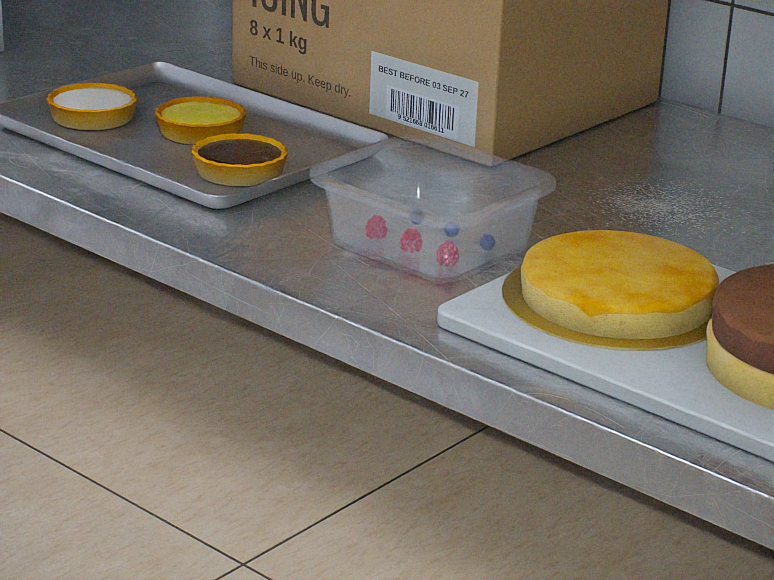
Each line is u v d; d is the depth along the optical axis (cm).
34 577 141.6
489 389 129.1
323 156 169.4
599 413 124.7
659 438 121.7
